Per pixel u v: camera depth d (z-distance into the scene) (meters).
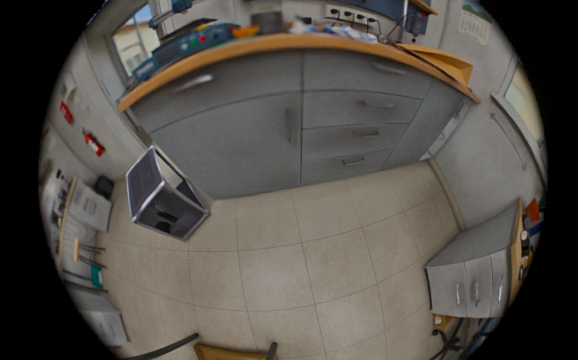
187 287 0.604
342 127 0.554
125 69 0.949
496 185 0.305
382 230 0.806
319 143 0.616
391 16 0.383
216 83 0.316
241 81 0.333
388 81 0.376
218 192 0.812
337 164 0.785
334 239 0.805
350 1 0.355
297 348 0.416
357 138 0.625
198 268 0.692
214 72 0.279
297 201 0.952
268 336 0.470
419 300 0.472
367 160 0.807
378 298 0.563
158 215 0.540
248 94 0.373
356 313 0.530
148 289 0.506
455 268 0.325
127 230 0.755
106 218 0.701
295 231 0.844
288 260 0.749
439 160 0.945
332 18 0.484
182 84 0.279
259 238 0.824
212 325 0.473
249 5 0.370
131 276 0.513
